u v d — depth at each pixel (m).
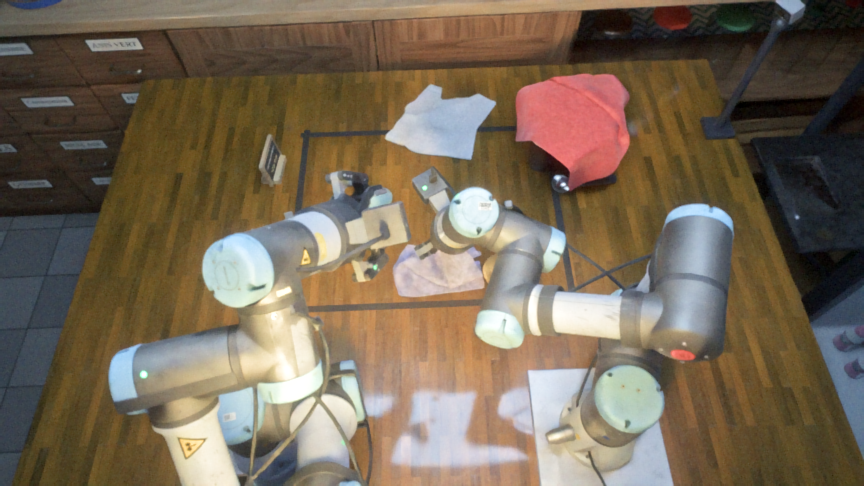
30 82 1.543
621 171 1.232
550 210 1.186
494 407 0.983
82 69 1.511
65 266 2.037
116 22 1.368
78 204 2.037
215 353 0.517
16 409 1.780
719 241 0.635
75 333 1.074
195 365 0.513
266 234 0.521
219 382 0.517
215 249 0.494
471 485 0.920
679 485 0.912
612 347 0.832
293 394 0.528
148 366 0.512
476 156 1.264
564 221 1.171
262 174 1.235
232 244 0.488
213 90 1.389
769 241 1.135
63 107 1.626
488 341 0.729
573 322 0.665
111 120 1.678
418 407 0.986
